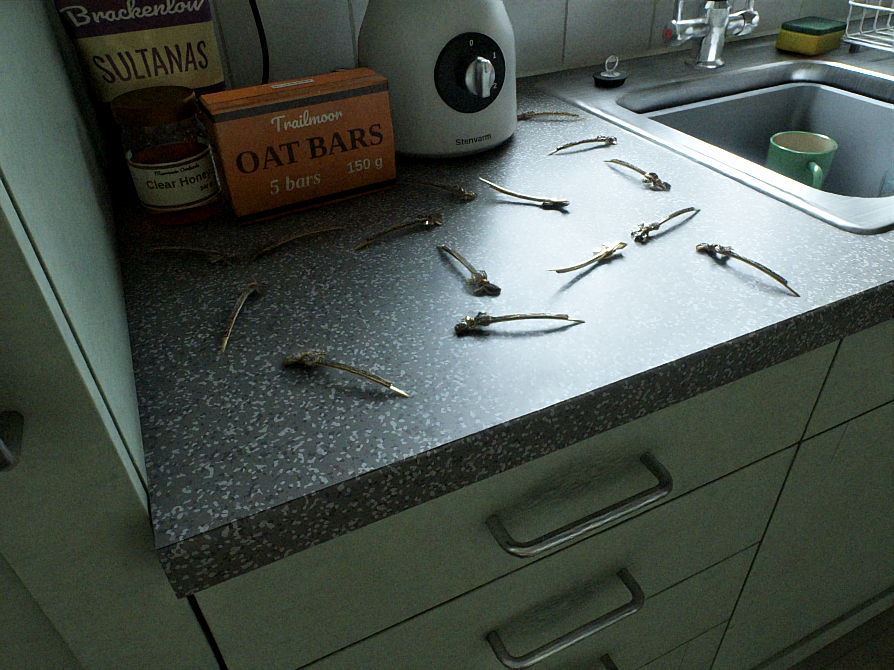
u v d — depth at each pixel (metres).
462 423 0.357
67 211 0.340
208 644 0.383
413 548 0.419
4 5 0.341
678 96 0.864
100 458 0.286
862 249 0.494
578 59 0.937
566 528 0.428
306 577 0.388
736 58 0.938
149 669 0.372
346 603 0.419
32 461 0.273
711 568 0.650
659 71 0.898
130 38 0.574
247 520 0.311
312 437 0.353
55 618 0.322
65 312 0.264
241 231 0.555
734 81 0.893
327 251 0.521
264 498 0.320
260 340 0.426
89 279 0.344
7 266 0.229
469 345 0.414
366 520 0.344
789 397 0.531
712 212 0.552
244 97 0.524
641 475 0.495
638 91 0.836
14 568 0.297
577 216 0.555
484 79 0.595
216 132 0.512
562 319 0.428
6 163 0.238
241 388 0.388
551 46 0.908
